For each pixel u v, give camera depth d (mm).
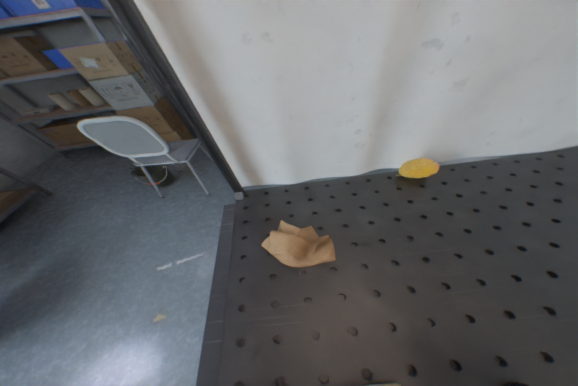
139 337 976
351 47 277
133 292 1154
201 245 1350
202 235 1414
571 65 332
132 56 1710
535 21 273
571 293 274
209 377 254
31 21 1560
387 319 276
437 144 457
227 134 388
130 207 1746
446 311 275
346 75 308
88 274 1280
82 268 1321
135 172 1819
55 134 2421
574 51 315
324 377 247
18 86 2298
